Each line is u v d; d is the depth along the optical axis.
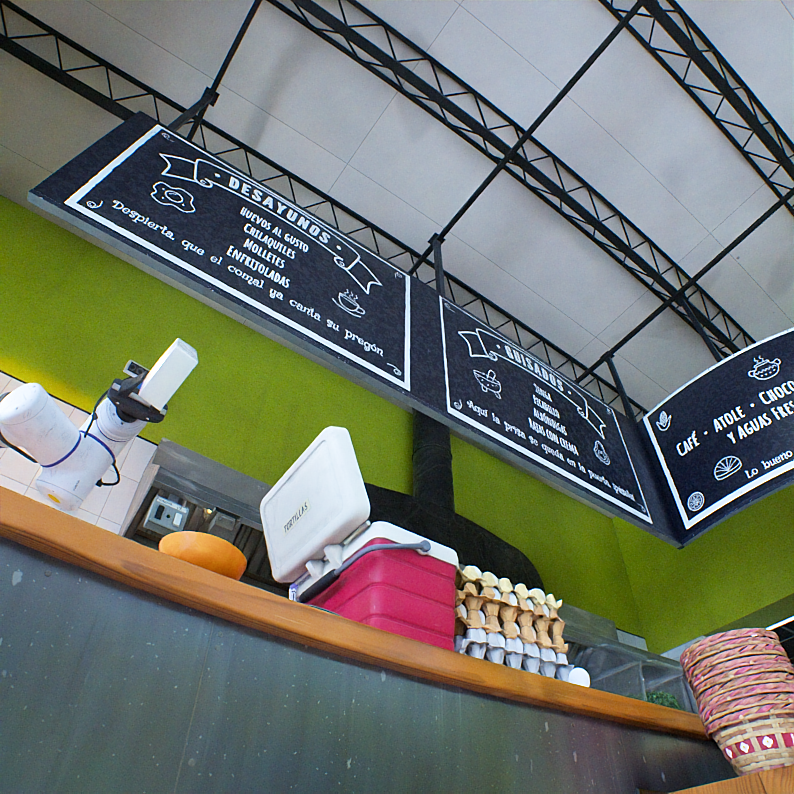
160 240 1.951
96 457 1.071
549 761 0.831
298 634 0.704
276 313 2.101
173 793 0.521
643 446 3.573
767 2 2.870
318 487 1.067
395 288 2.811
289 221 2.599
